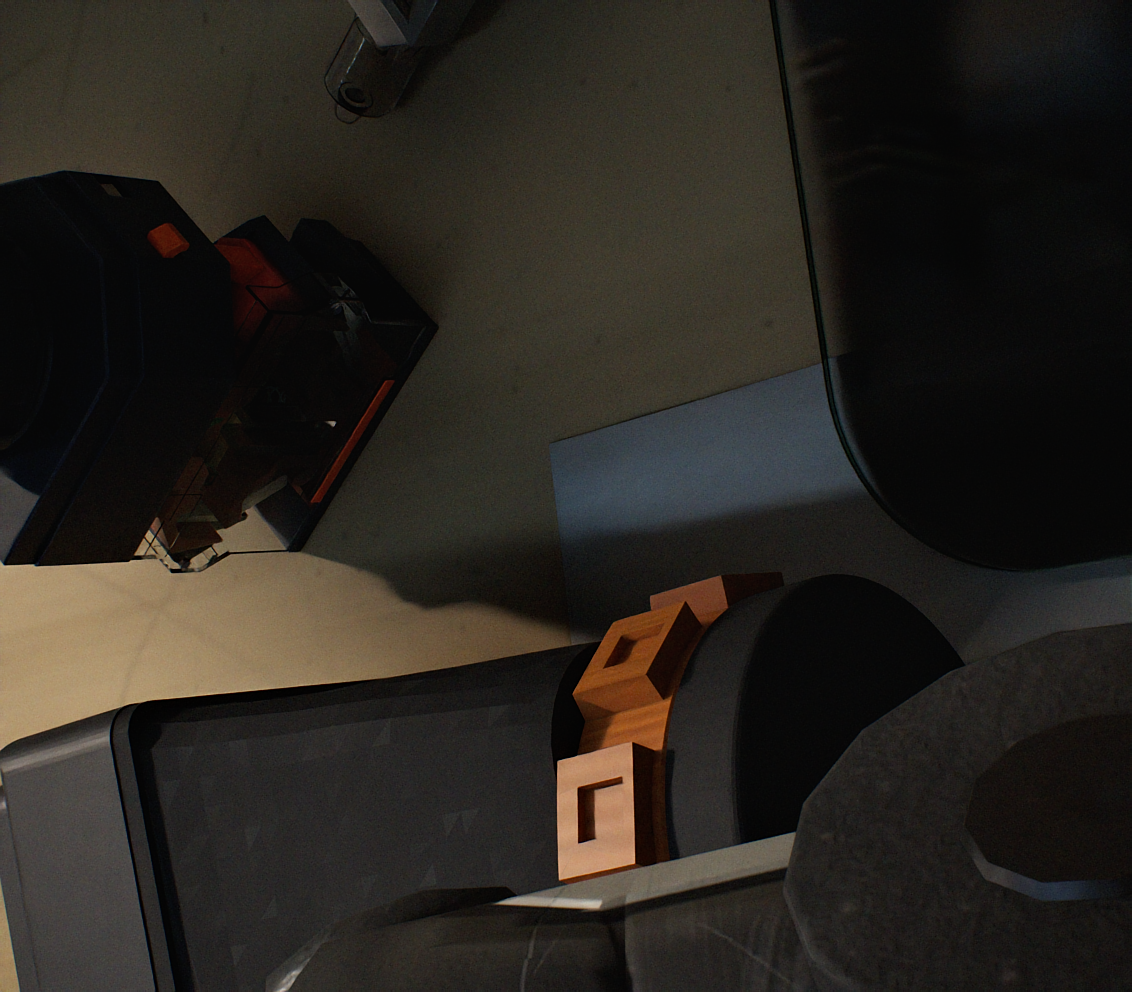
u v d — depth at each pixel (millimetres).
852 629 197
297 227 258
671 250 240
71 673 298
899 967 72
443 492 259
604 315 245
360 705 203
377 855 200
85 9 294
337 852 202
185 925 211
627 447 242
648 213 242
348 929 90
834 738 191
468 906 90
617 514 243
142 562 289
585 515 245
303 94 272
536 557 251
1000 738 80
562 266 249
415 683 202
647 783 185
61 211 235
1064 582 212
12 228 240
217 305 242
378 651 266
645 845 182
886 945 73
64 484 238
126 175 290
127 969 213
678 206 240
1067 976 70
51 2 298
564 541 247
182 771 211
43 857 220
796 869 78
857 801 80
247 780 208
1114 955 70
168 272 237
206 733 211
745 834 178
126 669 291
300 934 204
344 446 264
